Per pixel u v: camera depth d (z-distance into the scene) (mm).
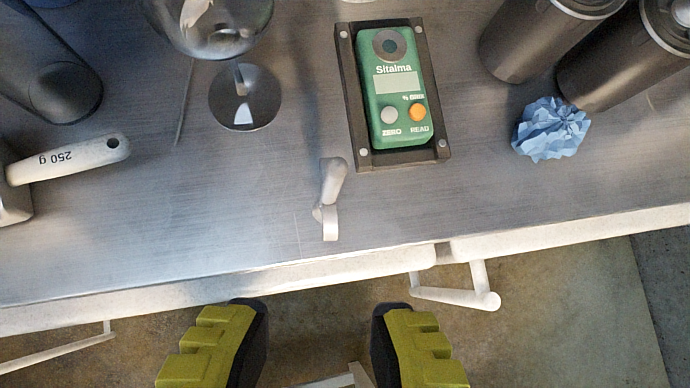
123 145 313
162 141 364
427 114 360
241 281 400
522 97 416
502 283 1302
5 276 327
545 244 448
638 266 1363
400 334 117
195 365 100
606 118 423
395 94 360
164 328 1159
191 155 364
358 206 373
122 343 1138
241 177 366
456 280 1287
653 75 333
